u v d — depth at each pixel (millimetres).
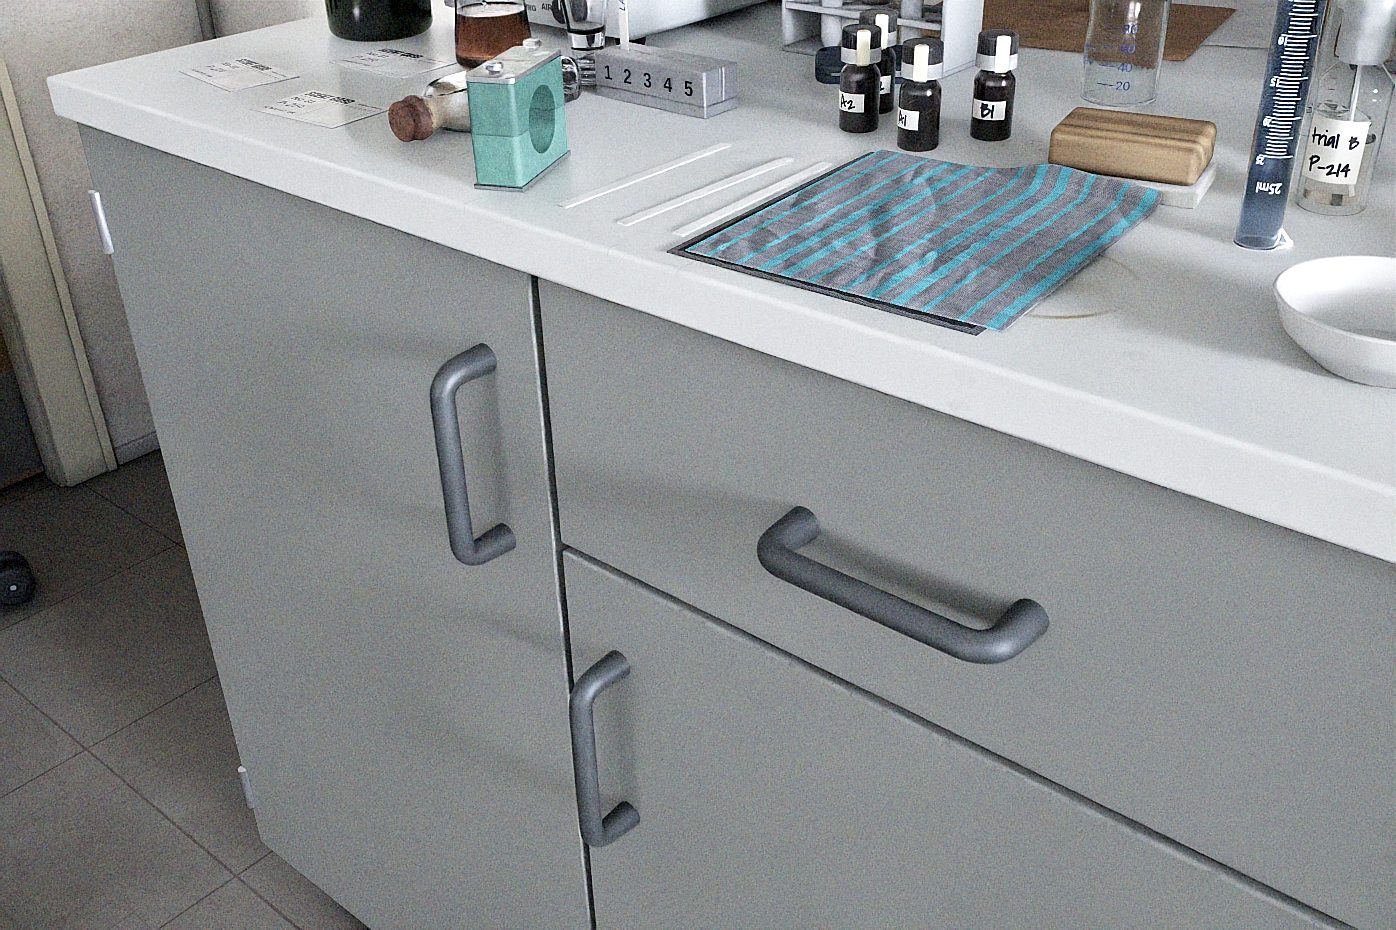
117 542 2133
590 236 715
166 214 1015
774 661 761
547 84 788
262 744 1320
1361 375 539
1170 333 596
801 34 1048
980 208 729
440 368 802
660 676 838
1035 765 663
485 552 867
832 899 815
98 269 2213
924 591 664
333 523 1039
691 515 757
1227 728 581
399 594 1016
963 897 737
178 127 932
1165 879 638
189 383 1105
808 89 947
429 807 1131
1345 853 567
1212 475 526
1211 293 632
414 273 837
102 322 2247
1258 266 658
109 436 2321
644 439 757
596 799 878
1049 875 687
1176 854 628
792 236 701
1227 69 964
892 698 710
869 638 703
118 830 1600
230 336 1026
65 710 1789
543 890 1057
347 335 917
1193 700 586
